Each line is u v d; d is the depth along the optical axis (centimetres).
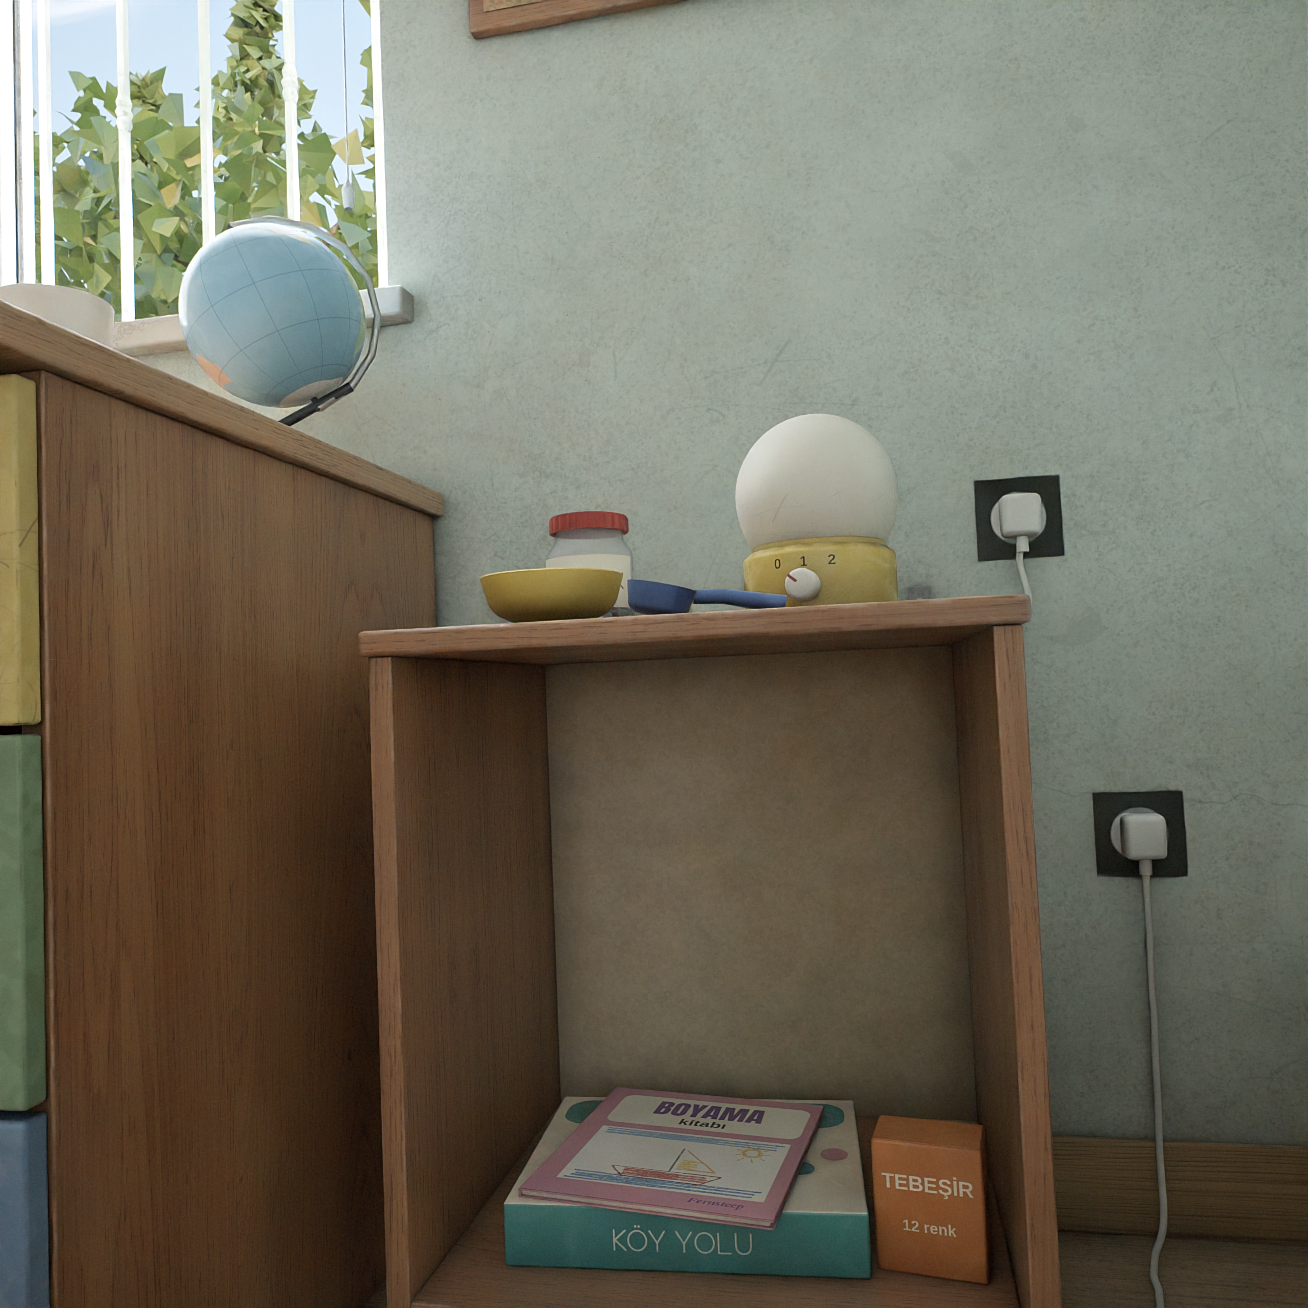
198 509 71.6
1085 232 98.7
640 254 107.8
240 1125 72.8
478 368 111.2
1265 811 93.7
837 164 103.8
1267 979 93.2
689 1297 70.3
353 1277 86.7
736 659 102.8
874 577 77.7
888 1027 98.6
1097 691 97.0
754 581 80.2
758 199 105.4
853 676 100.4
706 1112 88.3
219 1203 70.1
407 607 103.1
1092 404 98.0
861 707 100.1
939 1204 71.3
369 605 95.3
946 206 101.5
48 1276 56.1
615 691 105.3
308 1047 81.8
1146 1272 88.4
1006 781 64.1
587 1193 74.8
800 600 76.0
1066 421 98.4
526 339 110.1
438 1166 76.5
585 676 106.0
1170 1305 83.6
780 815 101.4
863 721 100.0
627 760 104.8
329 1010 85.1
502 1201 84.8
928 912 98.2
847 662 100.5
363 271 101.6
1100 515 97.5
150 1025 64.5
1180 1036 94.5
